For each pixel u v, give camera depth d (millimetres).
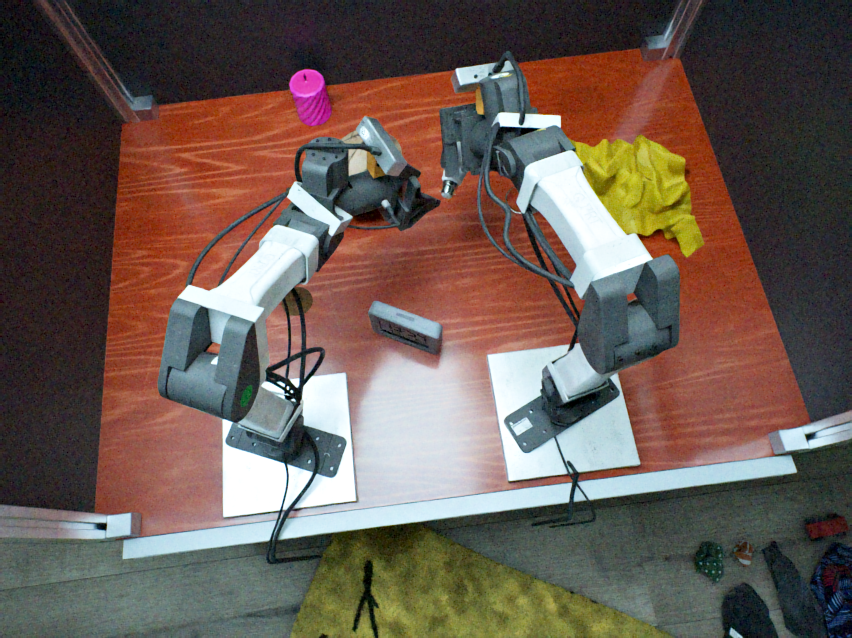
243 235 1183
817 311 968
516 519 1733
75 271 1034
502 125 739
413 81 1308
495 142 799
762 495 1734
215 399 633
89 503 990
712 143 1217
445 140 877
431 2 1143
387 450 1024
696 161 1212
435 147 1244
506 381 1043
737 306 1097
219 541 982
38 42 1008
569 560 1688
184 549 979
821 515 1710
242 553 1722
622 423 1010
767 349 1066
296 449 937
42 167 974
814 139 927
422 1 1138
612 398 1016
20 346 864
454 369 1071
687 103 1264
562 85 1291
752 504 1726
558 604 1640
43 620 1676
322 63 1251
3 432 807
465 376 1066
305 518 991
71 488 945
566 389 861
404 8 1148
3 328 832
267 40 1180
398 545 1707
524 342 1085
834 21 858
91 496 998
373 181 857
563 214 667
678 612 1633
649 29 1272
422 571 1681
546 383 907
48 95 1018
